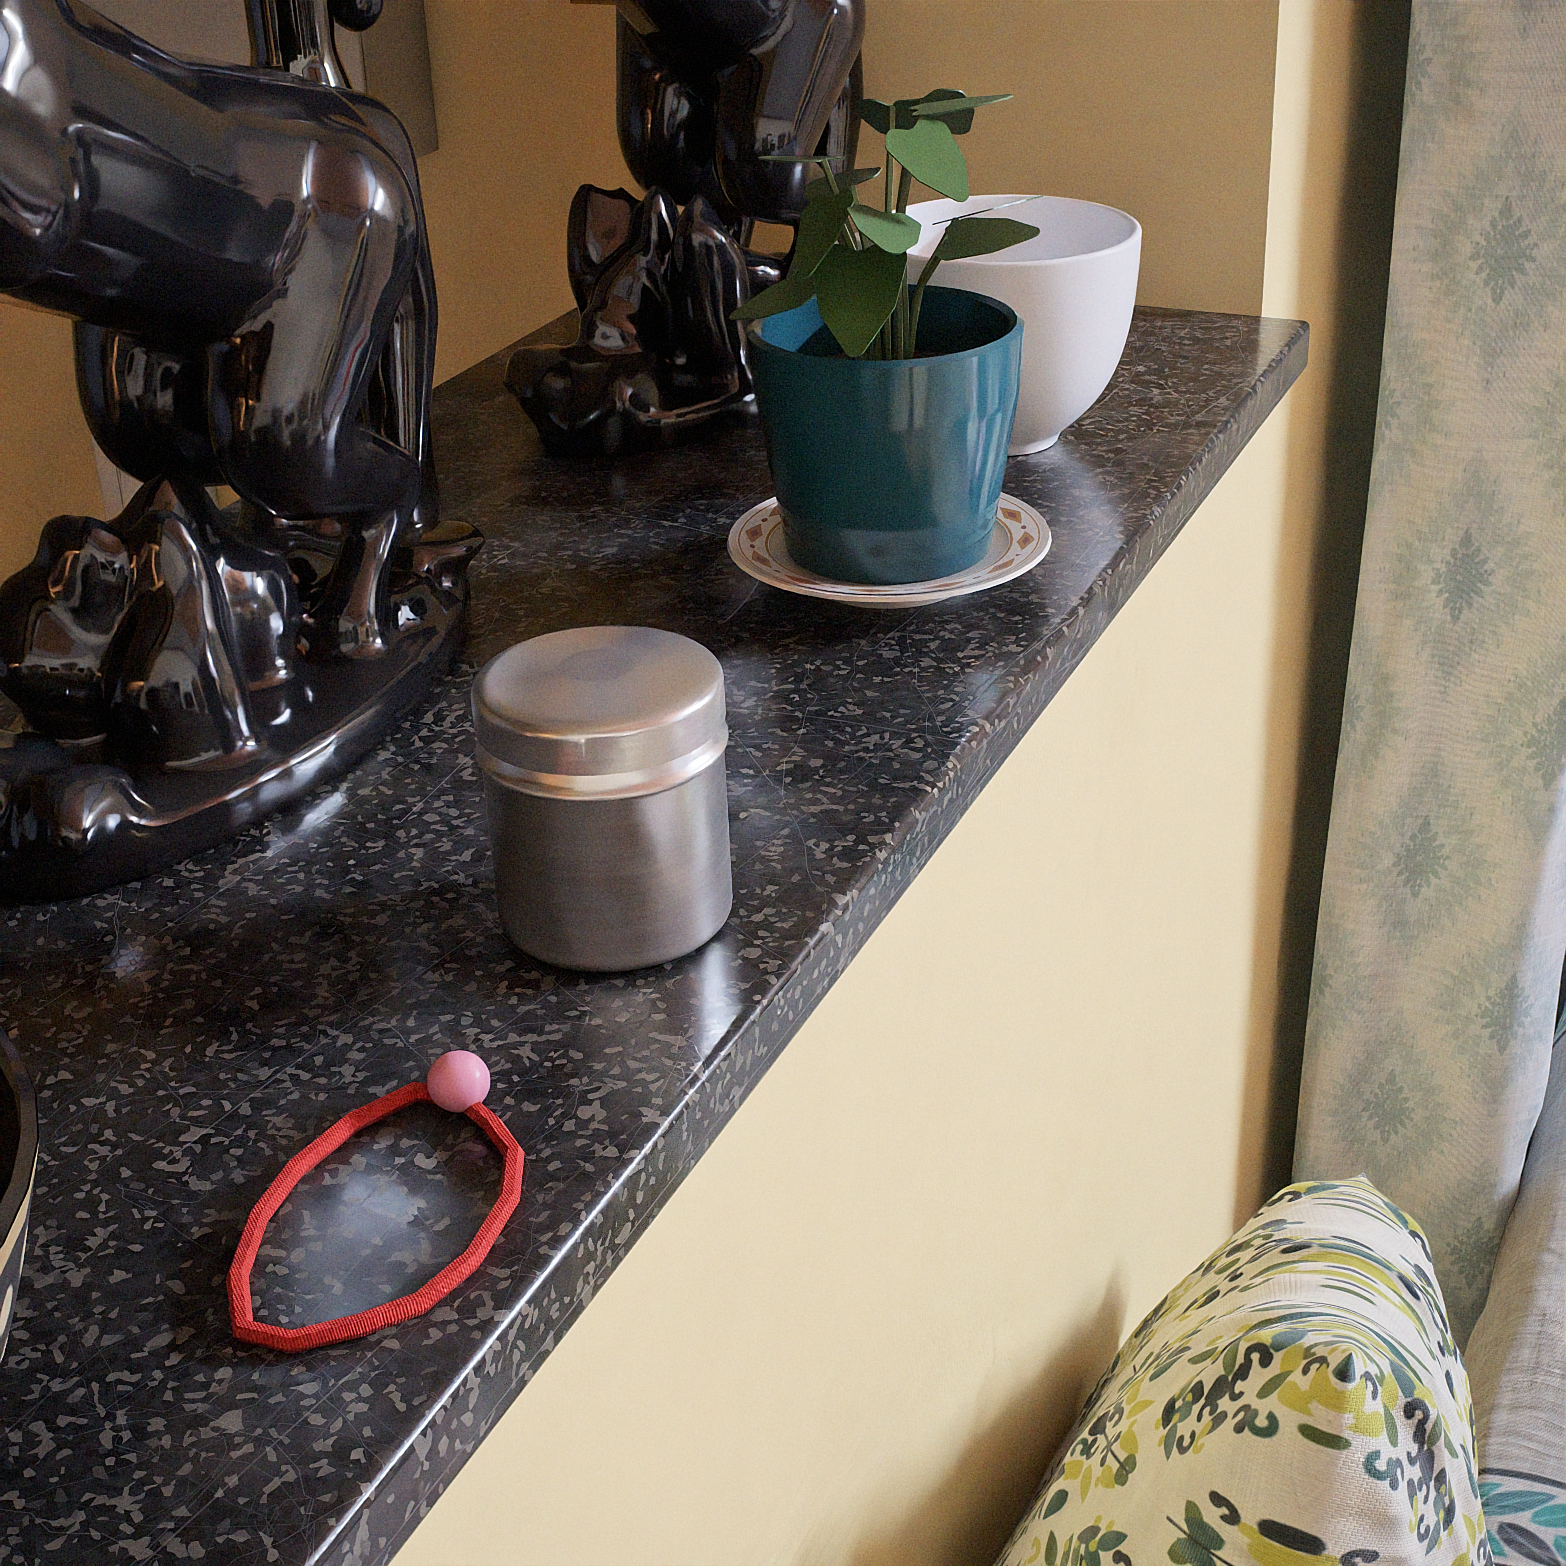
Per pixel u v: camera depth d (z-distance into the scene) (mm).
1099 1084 851
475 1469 431
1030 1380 830
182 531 535
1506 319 978
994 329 649
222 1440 365
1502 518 1021
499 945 496
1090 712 751
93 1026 474
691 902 482
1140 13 858
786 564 654
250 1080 454
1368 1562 587
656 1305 498
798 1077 556
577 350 780
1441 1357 743
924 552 635
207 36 1119
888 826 537
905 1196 652
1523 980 1115
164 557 534
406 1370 378
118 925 510
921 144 596
